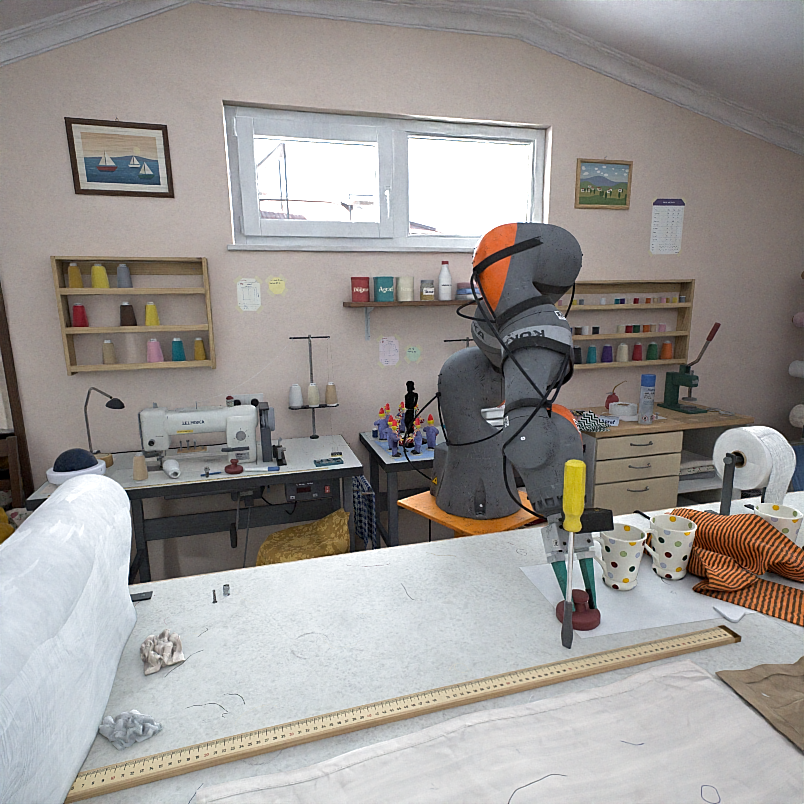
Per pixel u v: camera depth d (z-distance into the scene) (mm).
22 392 2360
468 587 1033
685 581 1045
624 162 2907
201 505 2660
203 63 2311
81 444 2462
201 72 2315
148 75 2266
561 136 2802
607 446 2611
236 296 2520
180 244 2416
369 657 838
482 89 2647
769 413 3544
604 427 2628
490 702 744
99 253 2338
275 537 2255
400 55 2516
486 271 1064
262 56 2365
